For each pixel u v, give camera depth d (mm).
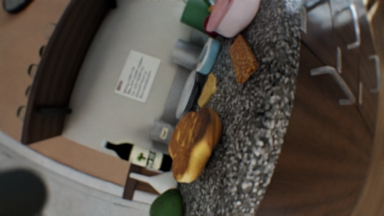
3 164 455
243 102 198
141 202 639
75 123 536
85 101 543
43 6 467
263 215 175
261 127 147
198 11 441
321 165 206
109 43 553
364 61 279
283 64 145
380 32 342
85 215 589
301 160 187
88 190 580
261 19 203
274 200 178
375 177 320
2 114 445
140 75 591
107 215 618
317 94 192
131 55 577
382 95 358
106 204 617
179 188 335
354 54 248
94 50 539
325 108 200
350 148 248
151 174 651
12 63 448
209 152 215
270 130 143
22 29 446
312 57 187
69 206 568
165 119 616
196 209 217
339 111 217
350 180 270
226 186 169
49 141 531
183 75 625
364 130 282
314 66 188
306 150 189
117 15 550
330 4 217
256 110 164
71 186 561
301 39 180
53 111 398
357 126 257
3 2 340
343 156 236
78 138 541
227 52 322
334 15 219
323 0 173
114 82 569
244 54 205
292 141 179
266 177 145
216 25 265
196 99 465
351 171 265
